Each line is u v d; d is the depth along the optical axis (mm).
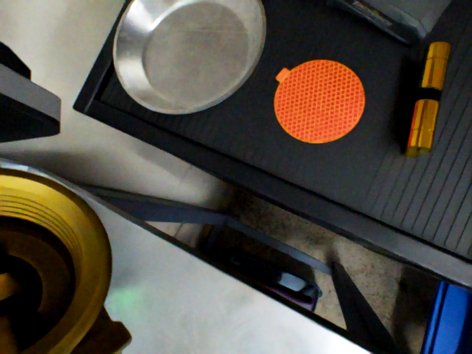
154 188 648
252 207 1153
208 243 1014
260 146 285
